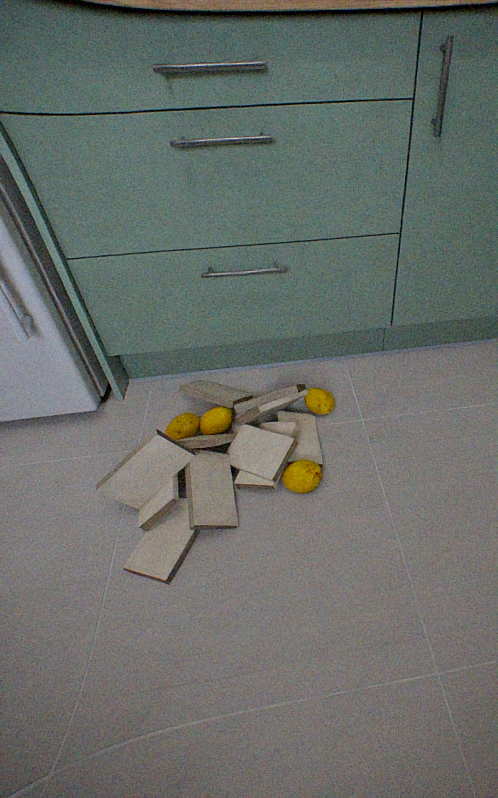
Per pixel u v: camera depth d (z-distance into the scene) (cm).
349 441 113.4
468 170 101.3
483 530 94.4
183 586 86.0
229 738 68.1
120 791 65.4
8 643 79.1
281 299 115.0
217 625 80.5
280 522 96.1
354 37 81.4
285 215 101.0
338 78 85.3
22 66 77.3
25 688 74.3
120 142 86.2
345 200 101.0
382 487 102.8
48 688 73.9
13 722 71.7
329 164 95.4
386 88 87.8
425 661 75.7
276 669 75.0
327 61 83.2
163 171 90.9
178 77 81.0
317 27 79.5
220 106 85.1
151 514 91.9
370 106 89.4
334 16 78.9
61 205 91.8
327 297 116.9
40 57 76.8
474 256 116.4
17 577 87.6
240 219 99.9
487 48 86.1
